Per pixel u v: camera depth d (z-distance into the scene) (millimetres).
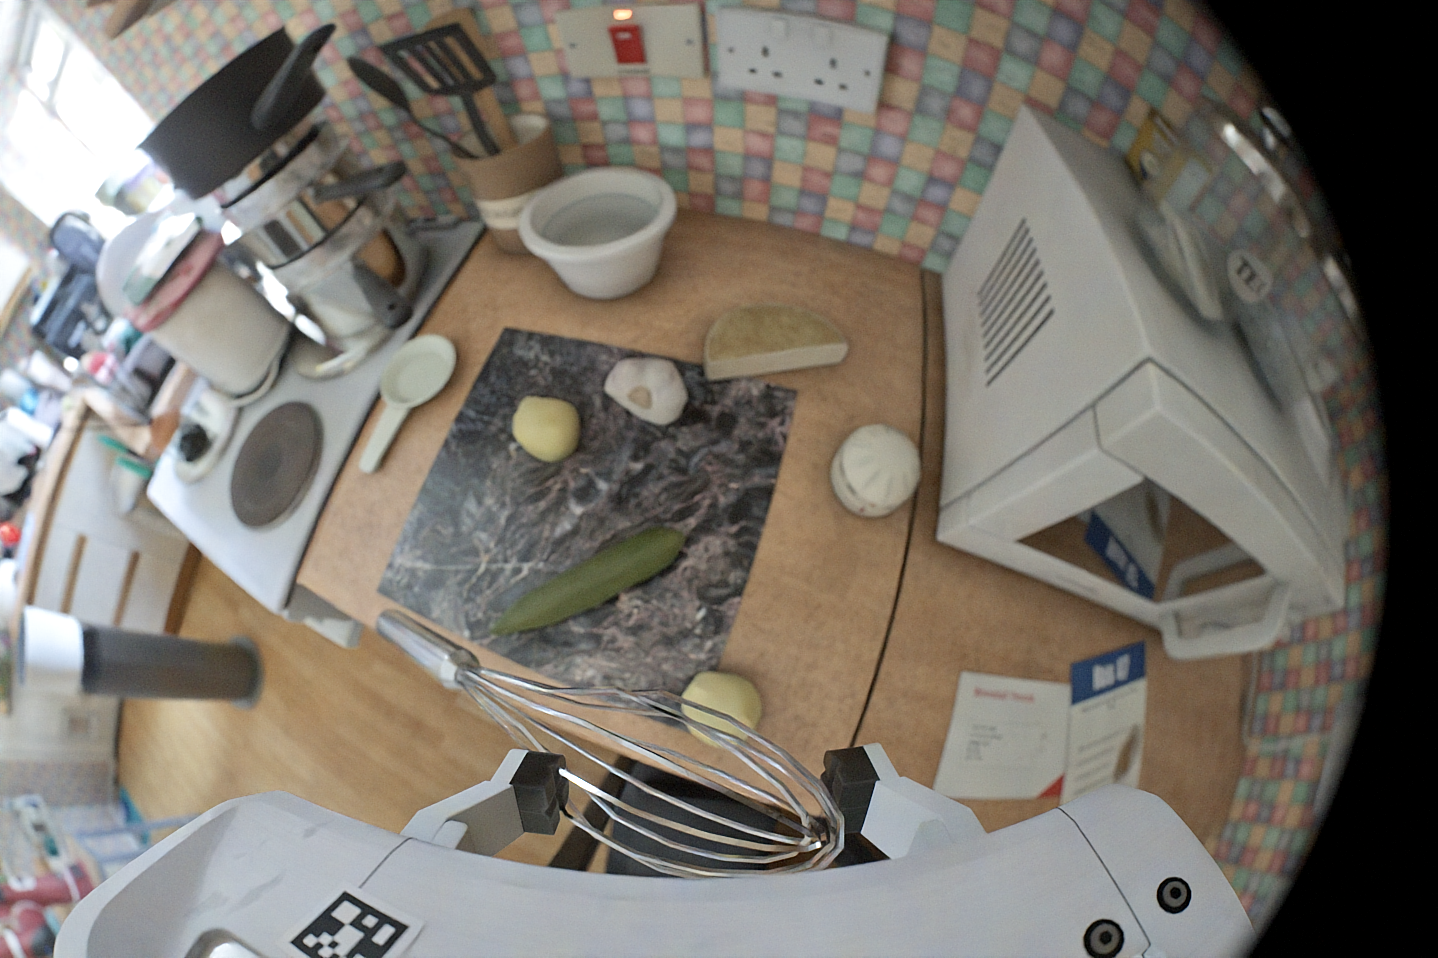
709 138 377
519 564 388
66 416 930
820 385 383
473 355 474
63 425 916
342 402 507
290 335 556
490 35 305
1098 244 111
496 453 426
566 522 391
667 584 357
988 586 295
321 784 1241
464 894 54
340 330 507
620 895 53
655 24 256
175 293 368
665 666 338
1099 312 121
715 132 367
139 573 1326
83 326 929
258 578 454
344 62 345
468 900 52
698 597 349
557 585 341
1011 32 105
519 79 362
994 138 210
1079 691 234
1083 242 125
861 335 389
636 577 337
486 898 53
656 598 356
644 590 360
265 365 531
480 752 1191
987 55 141
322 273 415
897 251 403
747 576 346
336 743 1279
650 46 282
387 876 56
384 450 446
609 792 675
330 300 453
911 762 269
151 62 258
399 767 1217
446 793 1167
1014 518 217
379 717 1281
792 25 202
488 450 429
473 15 279
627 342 437
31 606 810
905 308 388
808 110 296
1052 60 99
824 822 527
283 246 370
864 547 333
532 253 510
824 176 362
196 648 1186
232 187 289
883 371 373
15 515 905
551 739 1168
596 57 310
